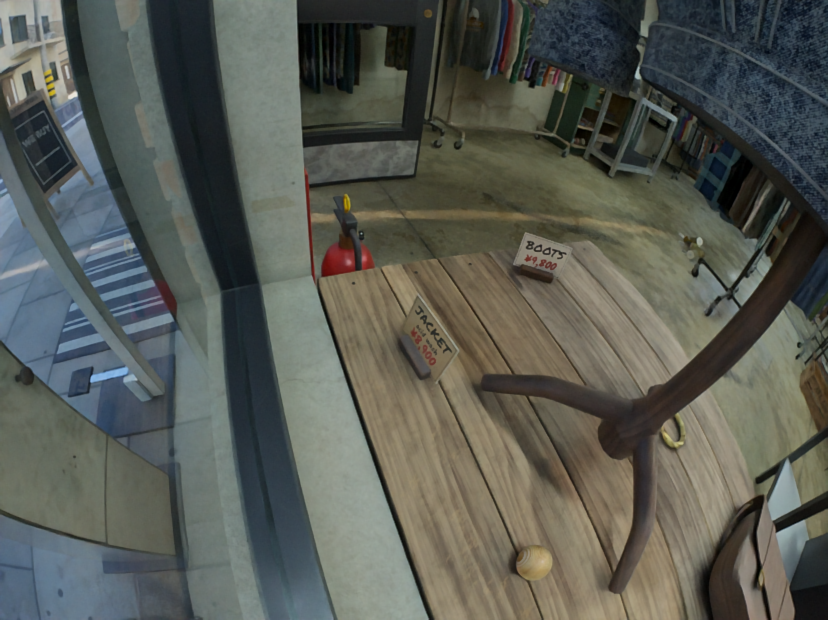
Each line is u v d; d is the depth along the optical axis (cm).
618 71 14.6
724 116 6.8
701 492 30.7
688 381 21.3
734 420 82.9
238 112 32.9
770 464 64.5
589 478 34.8
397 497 34.5
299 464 37.6
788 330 126.4
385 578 29.8
